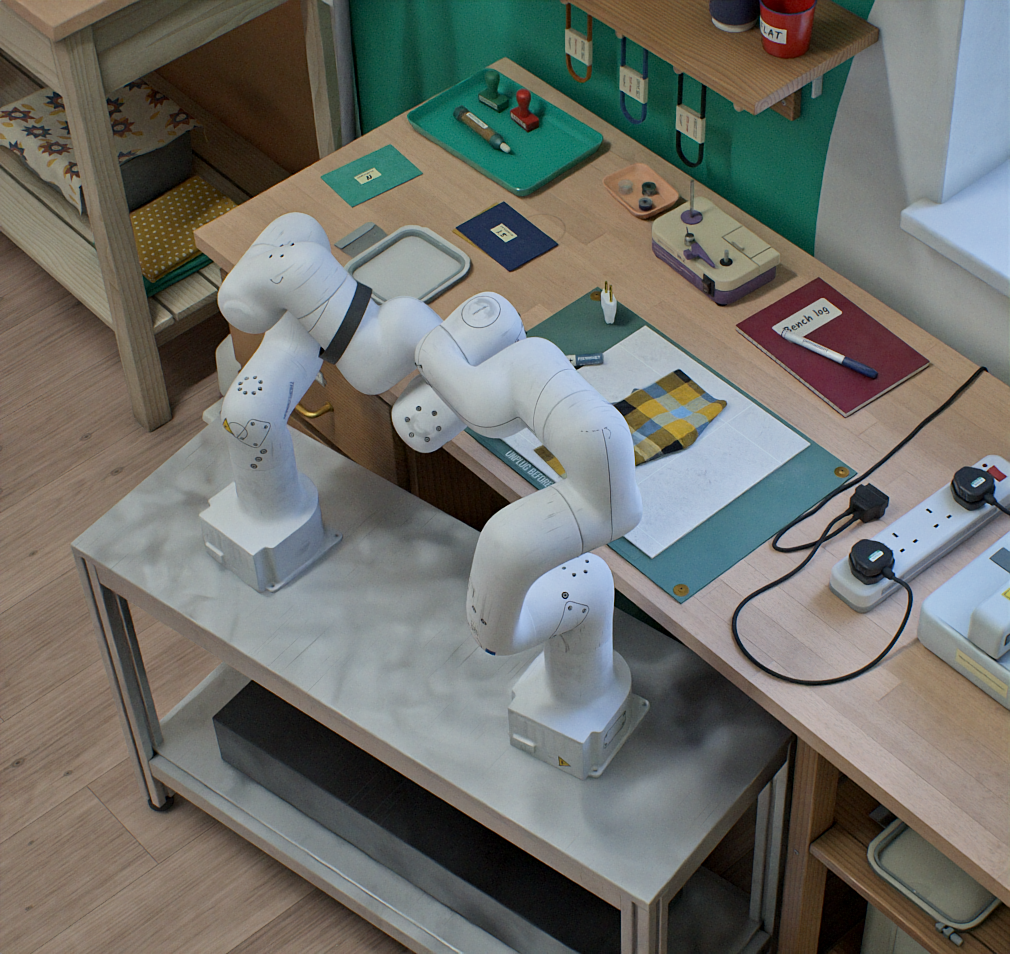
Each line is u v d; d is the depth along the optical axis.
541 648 2.784
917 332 2.911
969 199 2.799
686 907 3.033
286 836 3.137
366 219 3.106
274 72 4.021
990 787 2.416
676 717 2.703
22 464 3.866
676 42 2.696
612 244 3.051
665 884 2.542
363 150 3.212
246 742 3.134
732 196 3.130
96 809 3.361
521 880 2.955
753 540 2.671
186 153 3.979
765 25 2.644
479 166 3.142
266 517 2.833
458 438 2.809
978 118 2.741
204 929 3.210
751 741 2.674
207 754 3.239
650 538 2.675
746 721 2.695
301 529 2.842
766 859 2.909
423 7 3.506
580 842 2.584
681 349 2.901
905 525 2.636
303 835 3.137
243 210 3.130
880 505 2.673
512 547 2.290
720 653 2.559
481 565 2.344
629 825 2.598
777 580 2.623
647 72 3.054
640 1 2.758
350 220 3.106
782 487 2.728
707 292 2.943
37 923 3.224
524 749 2.672
